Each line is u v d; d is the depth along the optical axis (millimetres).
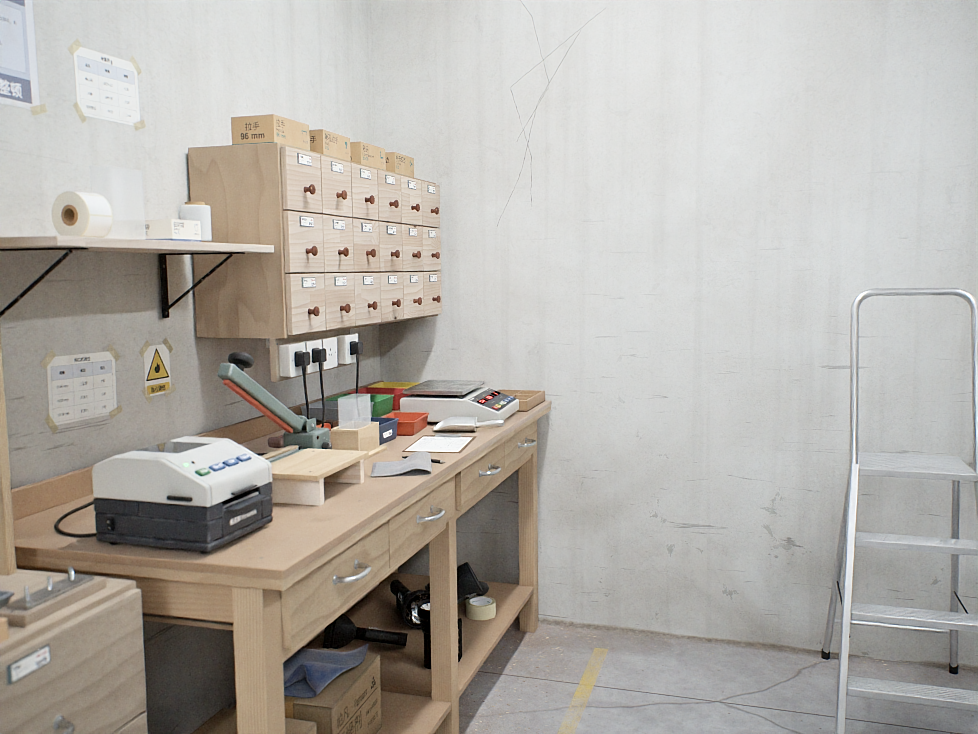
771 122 3100
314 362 2486
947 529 3072
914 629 3044
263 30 2745
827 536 3188
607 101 3254
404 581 3491
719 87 3138
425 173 3485
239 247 2151
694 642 3331
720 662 3162
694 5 3135
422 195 3231
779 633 3272
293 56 2920
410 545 2144
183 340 2392
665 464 3329
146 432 2257
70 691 1361
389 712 2461
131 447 2204
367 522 1819
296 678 2155
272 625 1573
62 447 1989
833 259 3088
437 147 3460
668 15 3163
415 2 3426
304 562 1570
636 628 3426
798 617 3246
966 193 2951
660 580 3380
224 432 2533
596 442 3397
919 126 2970
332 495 1998
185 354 2402
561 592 3499
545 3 3283
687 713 2805
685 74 3166
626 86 3229
